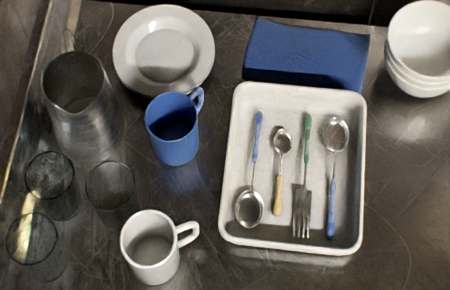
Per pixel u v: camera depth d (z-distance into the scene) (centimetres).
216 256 110.5
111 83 123.6
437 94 116.6
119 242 111.8
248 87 118.2
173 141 108.9
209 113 120.8
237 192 114.6
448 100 120.9
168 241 111.0
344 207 113.2
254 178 115.5
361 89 122.1
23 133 110.8
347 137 117.3
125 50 123.0
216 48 126.1
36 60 114.1
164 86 119.9
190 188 115.3
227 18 128.6
